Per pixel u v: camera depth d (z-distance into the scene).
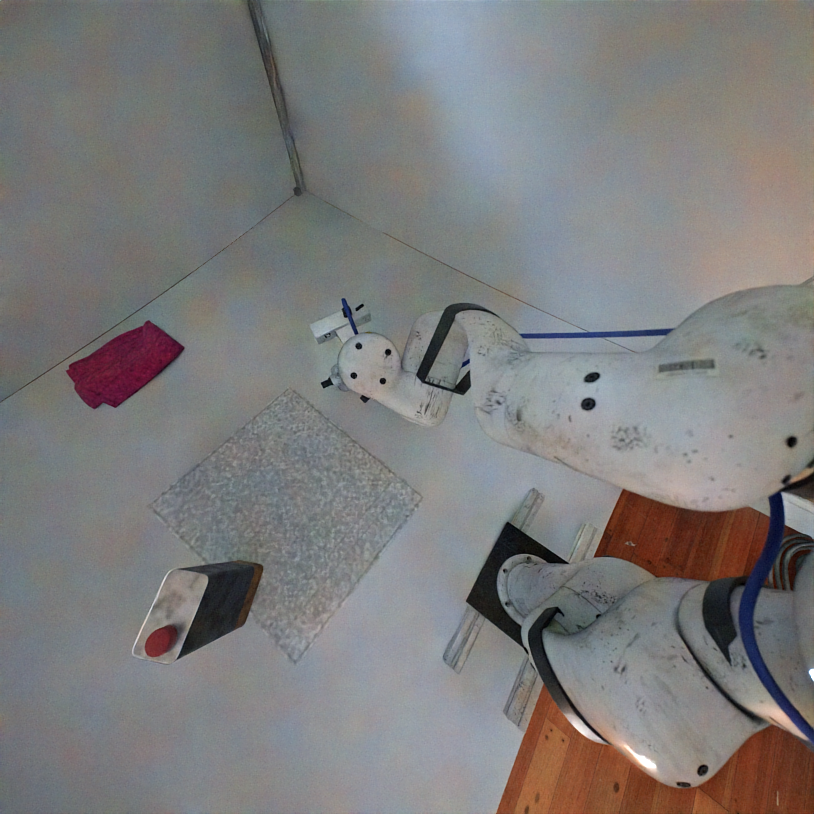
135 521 0.745
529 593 0.546
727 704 0.259
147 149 0.819
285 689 0.629
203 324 0.963
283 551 0.714
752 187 0.599
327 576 0.695
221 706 0.621
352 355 0.366
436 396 0.386
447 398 0.397
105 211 0.815
